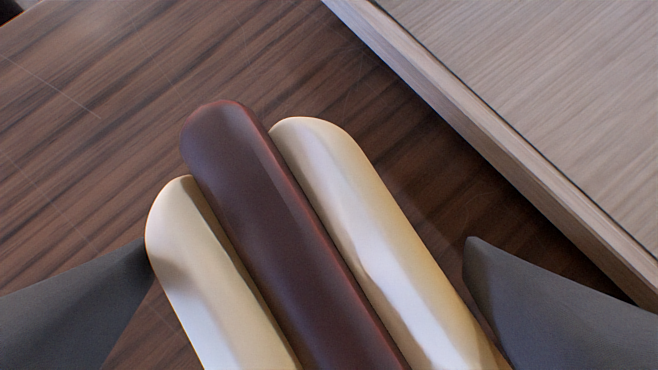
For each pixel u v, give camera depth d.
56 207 0.151
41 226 0.148
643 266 0.119
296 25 0.175
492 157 0.140
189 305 0.098
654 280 0.118
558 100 0.154
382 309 0.104
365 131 0.158
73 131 0.160
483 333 0.103
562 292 0.082
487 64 0.160
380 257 0.102
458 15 0.167
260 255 0.102
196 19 0.177
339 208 0.106
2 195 0.152
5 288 0.141
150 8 0.179
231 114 0.106
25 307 0.074
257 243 0.102
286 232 0.102
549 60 0.160
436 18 0.167
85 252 0.145
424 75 0.142
